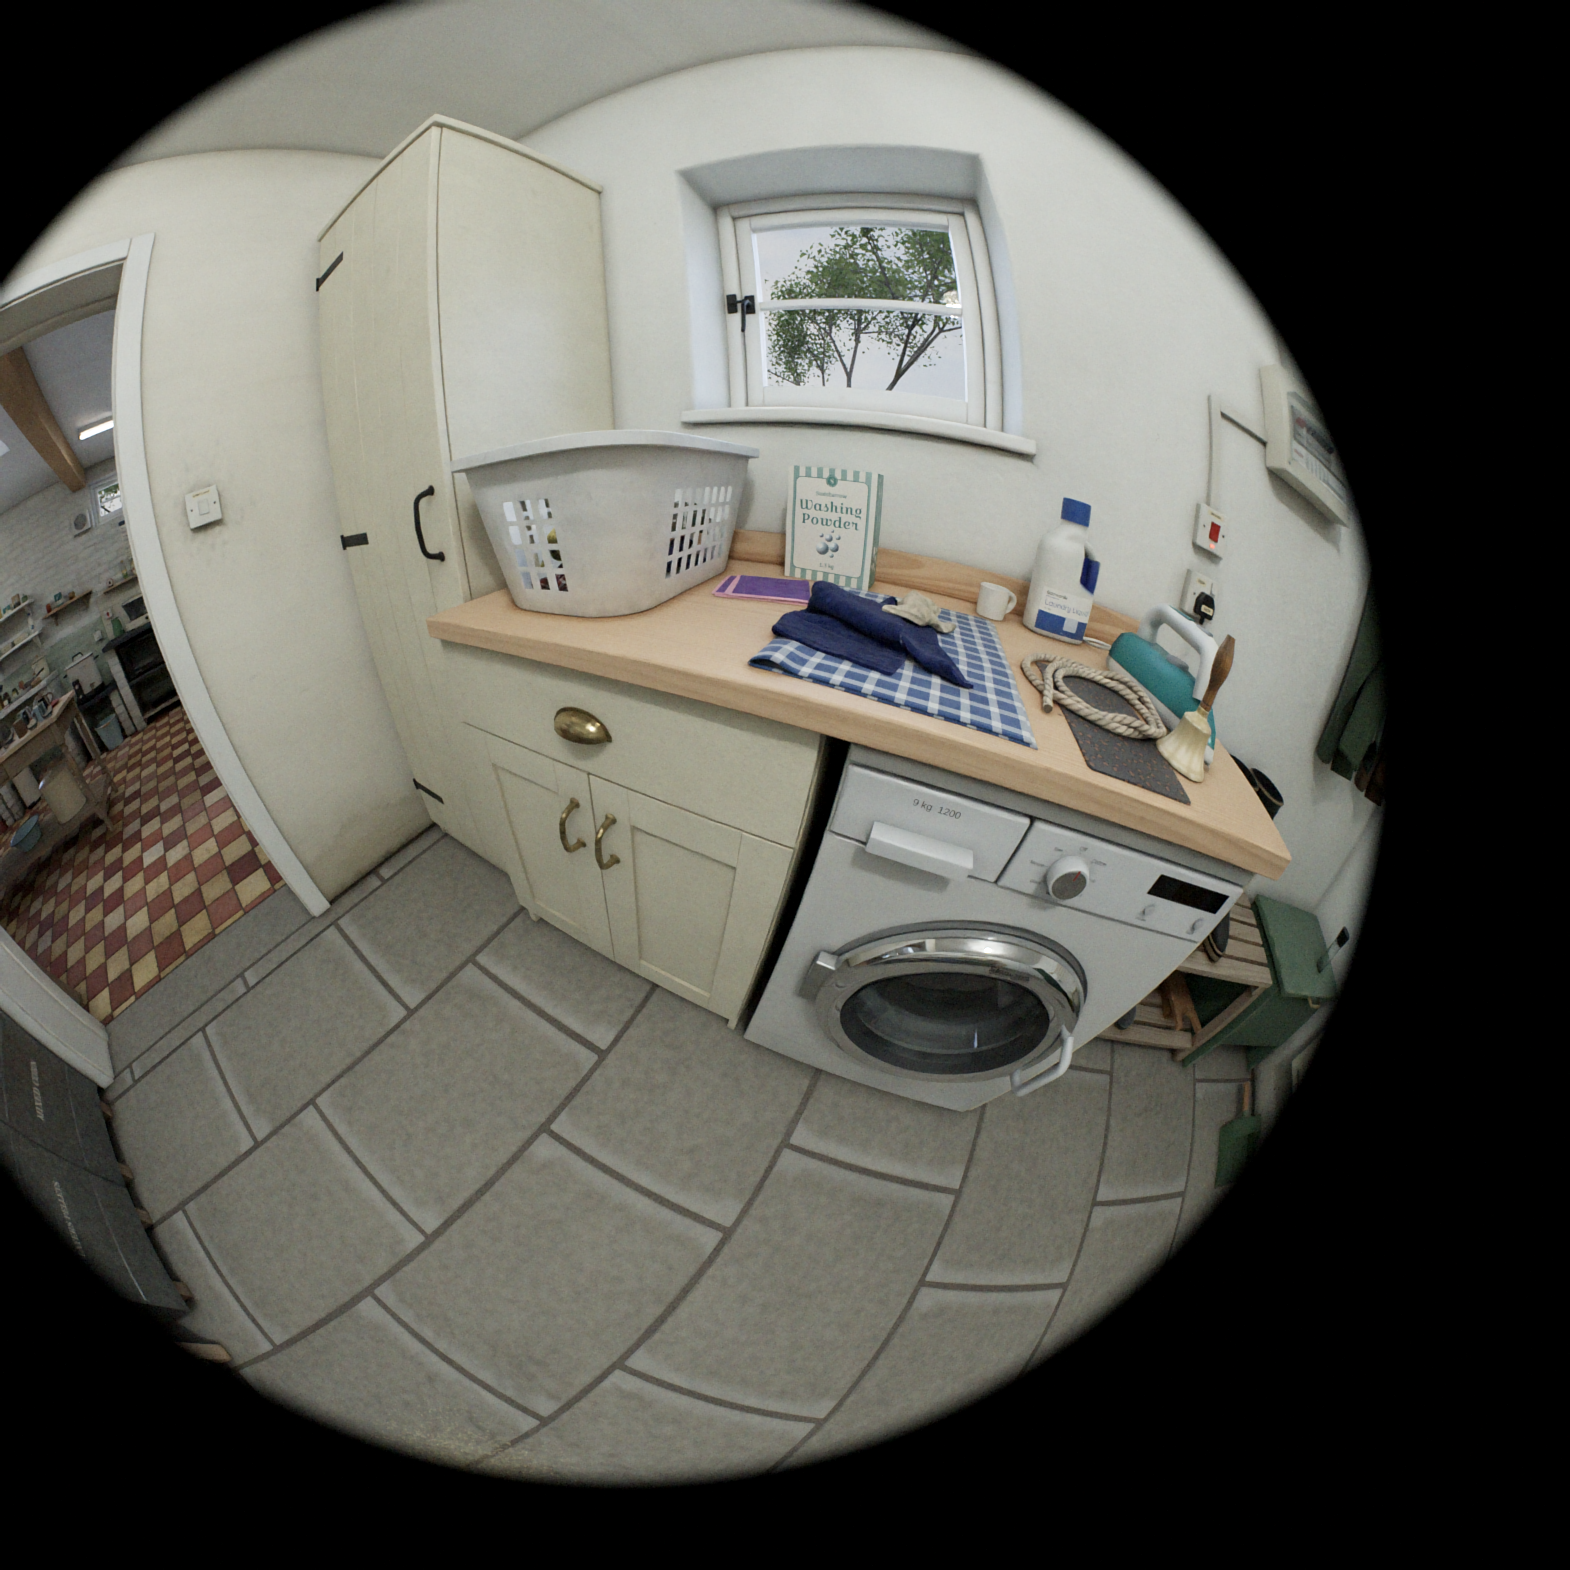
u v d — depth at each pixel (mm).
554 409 796
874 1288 269
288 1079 691
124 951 844
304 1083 695
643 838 683
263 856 1380
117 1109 353
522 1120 710
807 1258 380
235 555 765
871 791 417
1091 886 284
